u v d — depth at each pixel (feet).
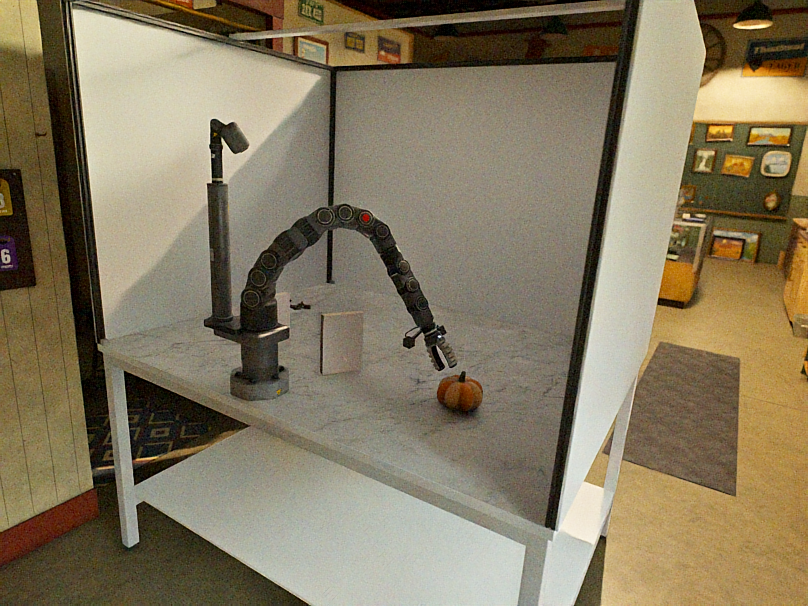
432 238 7.671
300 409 4.494
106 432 8.839
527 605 3.443
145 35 5.481
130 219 5.720
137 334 5.987
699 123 30.882
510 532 3.400
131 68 5.423
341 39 15.086
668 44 3.247
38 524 6.256
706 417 10.728
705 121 30.670
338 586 5.067
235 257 7.068
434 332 4.638
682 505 7.867
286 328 4.707
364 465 3.969
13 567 6.005
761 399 11.794
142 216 5.831
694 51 4.554
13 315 5.642
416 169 7.584
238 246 7.076
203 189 6.438
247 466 6.873
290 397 4.700
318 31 5.654
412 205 7.738
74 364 6.290
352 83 7.864
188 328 6.281
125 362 5.493
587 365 2.952
